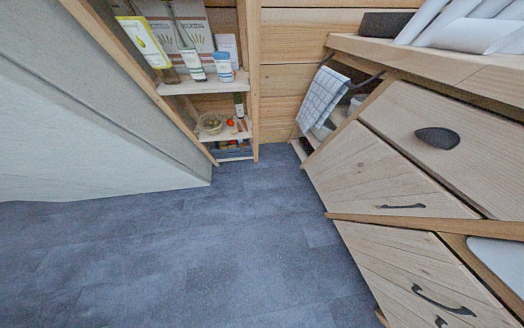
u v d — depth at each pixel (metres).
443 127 0.271
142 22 0.296
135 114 0.385
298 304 0.592
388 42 0.351
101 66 0.310
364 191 0.493
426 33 0.290
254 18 0.282
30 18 0.209
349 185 0.564
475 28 0.235
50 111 0.228
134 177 0.591
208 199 0.925
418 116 0.305
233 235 0.776
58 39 0.240
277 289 0.624
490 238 0.256
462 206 0.267
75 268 0.674
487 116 0.220
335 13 0.461
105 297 0.606
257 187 0.989
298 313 0.575
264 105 0.830
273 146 1.294
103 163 0.430
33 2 0.216
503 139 0.211
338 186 0.637
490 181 0.229
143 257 0.705
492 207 0.232
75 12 0.243
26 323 0.555
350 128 0.503
